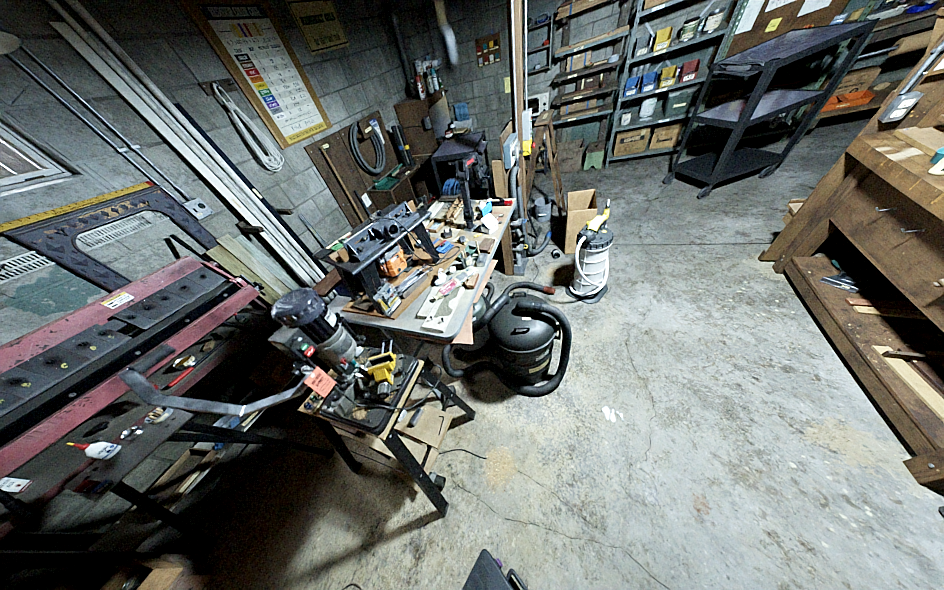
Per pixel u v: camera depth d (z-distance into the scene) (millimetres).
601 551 1431
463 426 1948
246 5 2285
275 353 2345
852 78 3398
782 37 2869
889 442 1580
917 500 1444
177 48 1982
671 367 1967
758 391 1794
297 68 2601
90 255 1736
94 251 1745
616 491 1564
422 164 4108
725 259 2556
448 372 2073
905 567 1328
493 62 4310
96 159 1739
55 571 1830
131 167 1829
